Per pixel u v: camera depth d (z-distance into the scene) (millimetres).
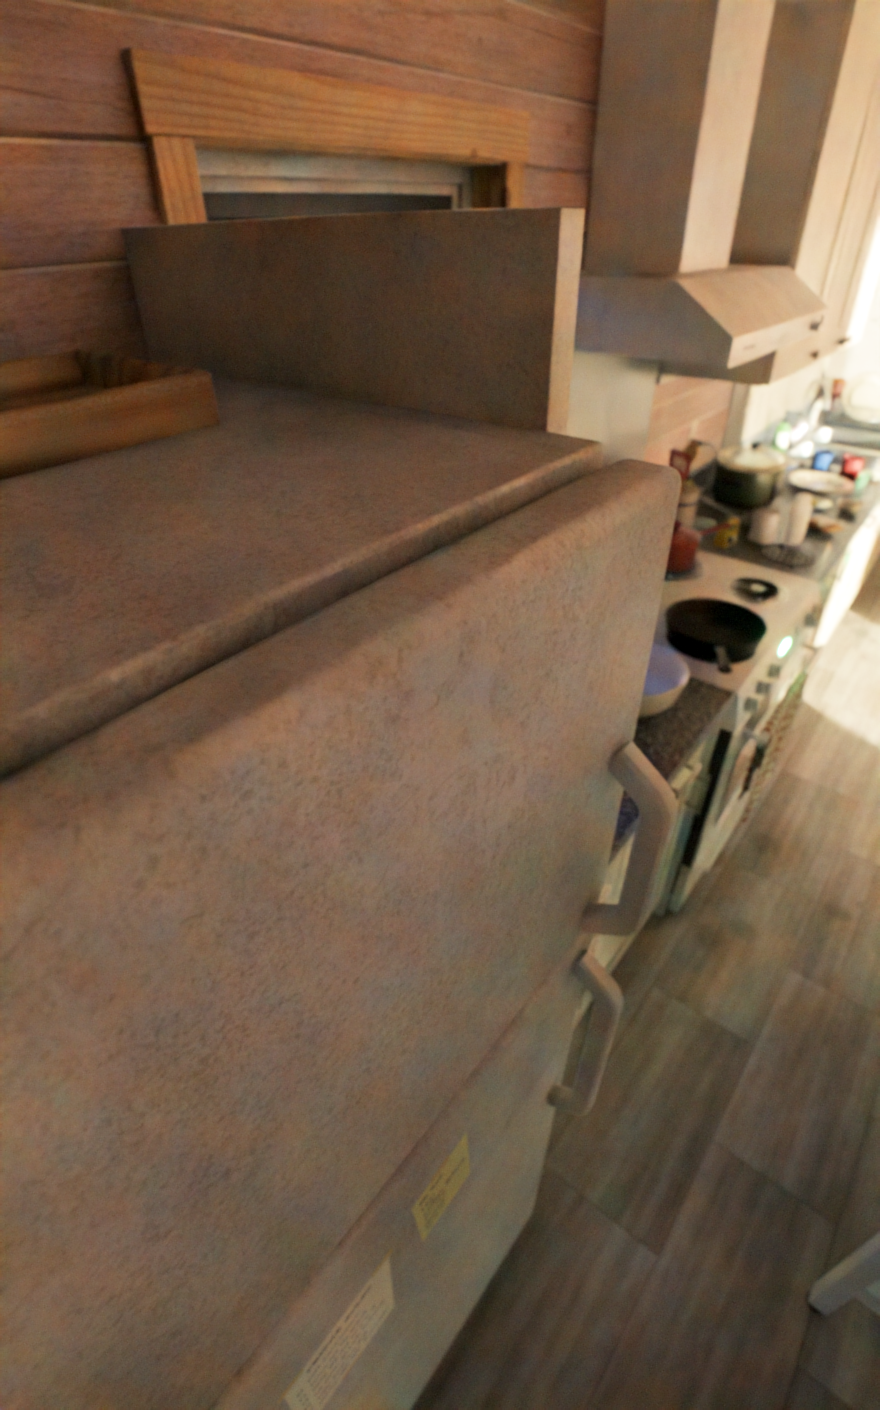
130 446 540
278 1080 350
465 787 394
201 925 259
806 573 2111
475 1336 1333
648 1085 1737
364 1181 512
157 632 292
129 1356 334
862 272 2290
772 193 1671
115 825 214
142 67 726
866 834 2424
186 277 754
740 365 1915
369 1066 436
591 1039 840
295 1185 416
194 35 768
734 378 1942
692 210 1384
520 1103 865
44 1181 241
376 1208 568
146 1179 290
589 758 553
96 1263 284
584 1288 1394
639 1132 1645
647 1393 1255
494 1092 730
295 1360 549
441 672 328
